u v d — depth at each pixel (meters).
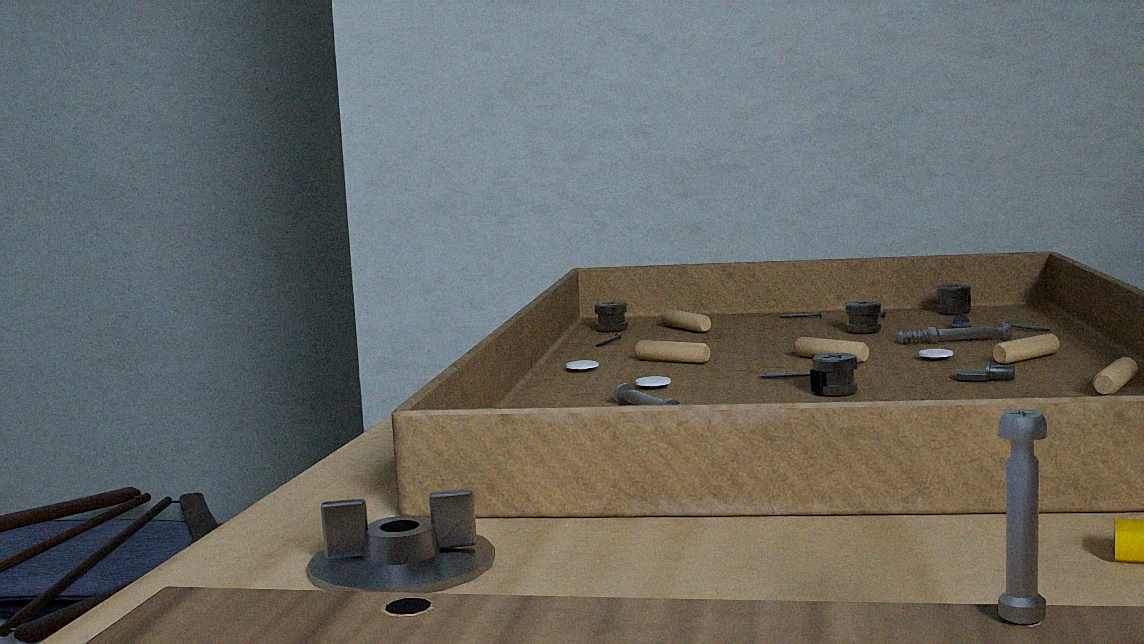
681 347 0.494
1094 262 0.691
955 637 0.193
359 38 0.760
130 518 1.694
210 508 1.666
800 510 0.307
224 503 1.661
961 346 0.501
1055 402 0.295
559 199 0.749
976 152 0.696
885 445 0.302
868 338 0.530
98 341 1.664
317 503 0.341
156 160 1.608
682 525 0.306
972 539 0.285
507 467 0.316
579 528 0.308
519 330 0.475
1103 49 0.674
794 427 0.304
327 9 1.531
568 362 0.511
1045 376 0.437
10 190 1.659
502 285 0.764
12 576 1.341
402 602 0.220
